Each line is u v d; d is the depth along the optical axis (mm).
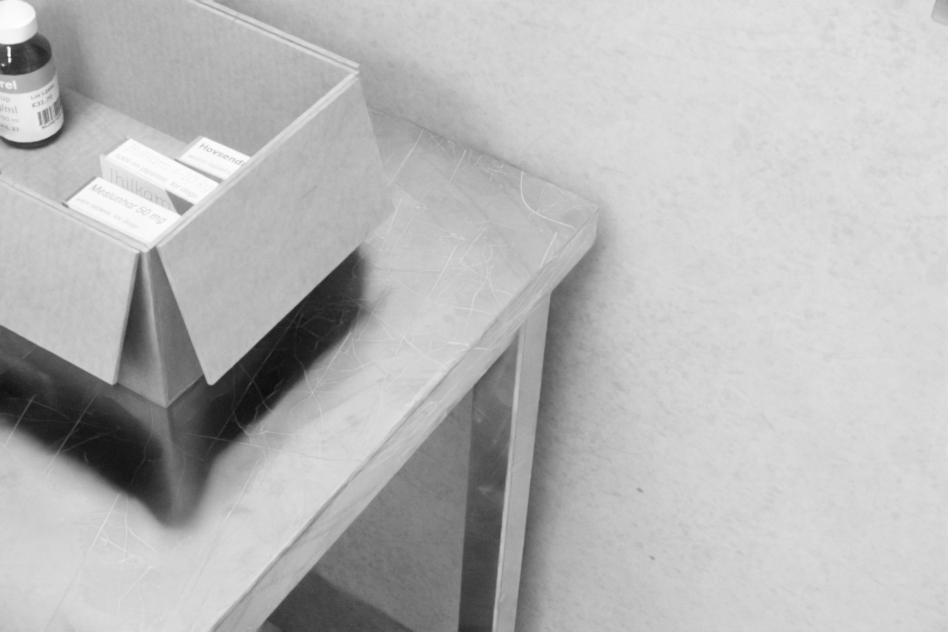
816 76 1017
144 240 962
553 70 1131
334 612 1769
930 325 1087
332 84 1047
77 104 1193
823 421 1194
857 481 1213
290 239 1001
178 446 982
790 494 1261
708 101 1074
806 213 1086
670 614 1440
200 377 1021
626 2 1061
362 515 1618
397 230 1122
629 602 1462
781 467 1248
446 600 1629
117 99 1180
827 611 1322
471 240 1119
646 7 1055
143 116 1176
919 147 1007
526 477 1343
